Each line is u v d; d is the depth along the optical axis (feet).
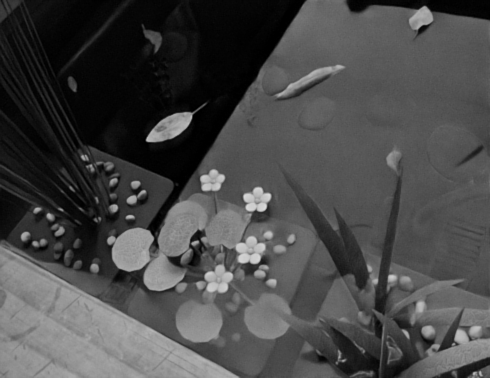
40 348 1.194
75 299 1.249
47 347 1.191
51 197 1.565
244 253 1.428
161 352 1.121
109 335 1.173
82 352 1.164
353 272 1.268
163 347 1.127
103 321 1.197
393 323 1.028
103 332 1.181
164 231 1.538
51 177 1.710
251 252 1.420
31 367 1.171
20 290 1.302
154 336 1.147
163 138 1.817
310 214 1.218
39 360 1.176
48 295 1.274
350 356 1.161
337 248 1.301
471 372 1.093
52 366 1.160
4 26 2.420
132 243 1.577
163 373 1.093
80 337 1.187
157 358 1.116
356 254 1.231
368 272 1.341
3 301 1.294
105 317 1.202
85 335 1.187
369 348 1.149
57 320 1.227
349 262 1.364
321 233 1.256
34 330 1.225
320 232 1.253
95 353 1.155
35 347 1.198
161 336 1.147
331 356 1.233
